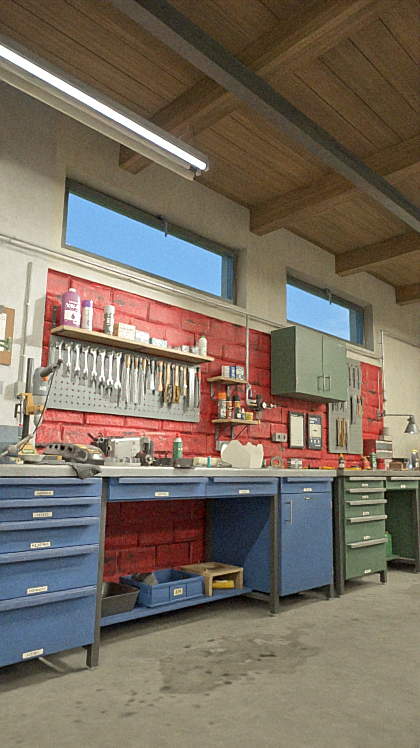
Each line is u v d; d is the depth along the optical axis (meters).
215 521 3.681
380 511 4.138
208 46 2.464
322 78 2.942
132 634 2.794
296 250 4.900
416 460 5.301
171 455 3.587
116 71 2.921
